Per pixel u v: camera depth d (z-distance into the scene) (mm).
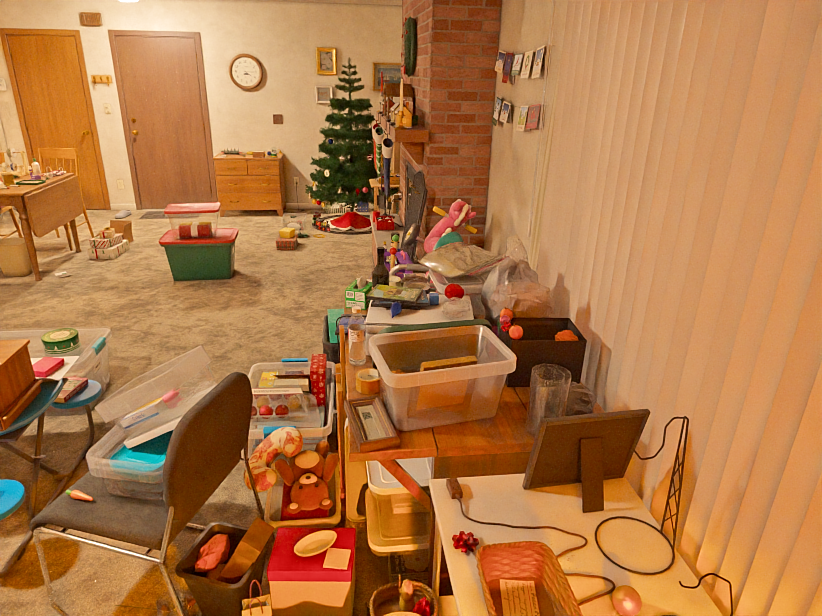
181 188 7207
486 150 3709
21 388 2101
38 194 4652
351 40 6791
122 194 7148
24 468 2566
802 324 1096
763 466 1214
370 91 7037
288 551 1858
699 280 1427
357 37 6786
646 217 1668
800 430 1106
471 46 3457
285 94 6932
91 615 1888
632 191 1734
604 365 1956
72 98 6665
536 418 1743
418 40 3959
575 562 1317
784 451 1164
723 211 1315
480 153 3712
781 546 1175
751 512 1255
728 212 1305
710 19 1350
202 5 6464
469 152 3701
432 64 3469
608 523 1435
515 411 1777
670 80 1527
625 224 1779
